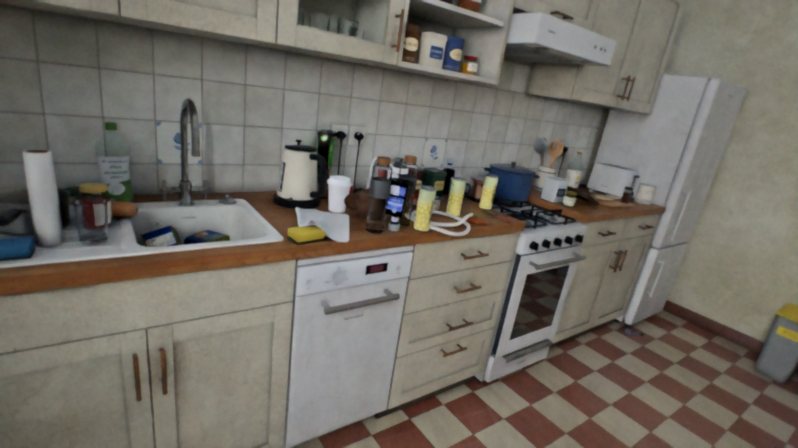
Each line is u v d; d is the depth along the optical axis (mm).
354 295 1405
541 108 2513
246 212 1428
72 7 953
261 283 1191
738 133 2825
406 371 1725
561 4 1873
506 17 1719
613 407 2090
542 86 2295
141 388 1094
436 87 2015
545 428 1888
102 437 1086
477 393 2056
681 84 2512
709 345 2843
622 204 2418
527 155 2590
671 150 2587
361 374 1560
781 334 2470
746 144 2794
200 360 1173
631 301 2873
